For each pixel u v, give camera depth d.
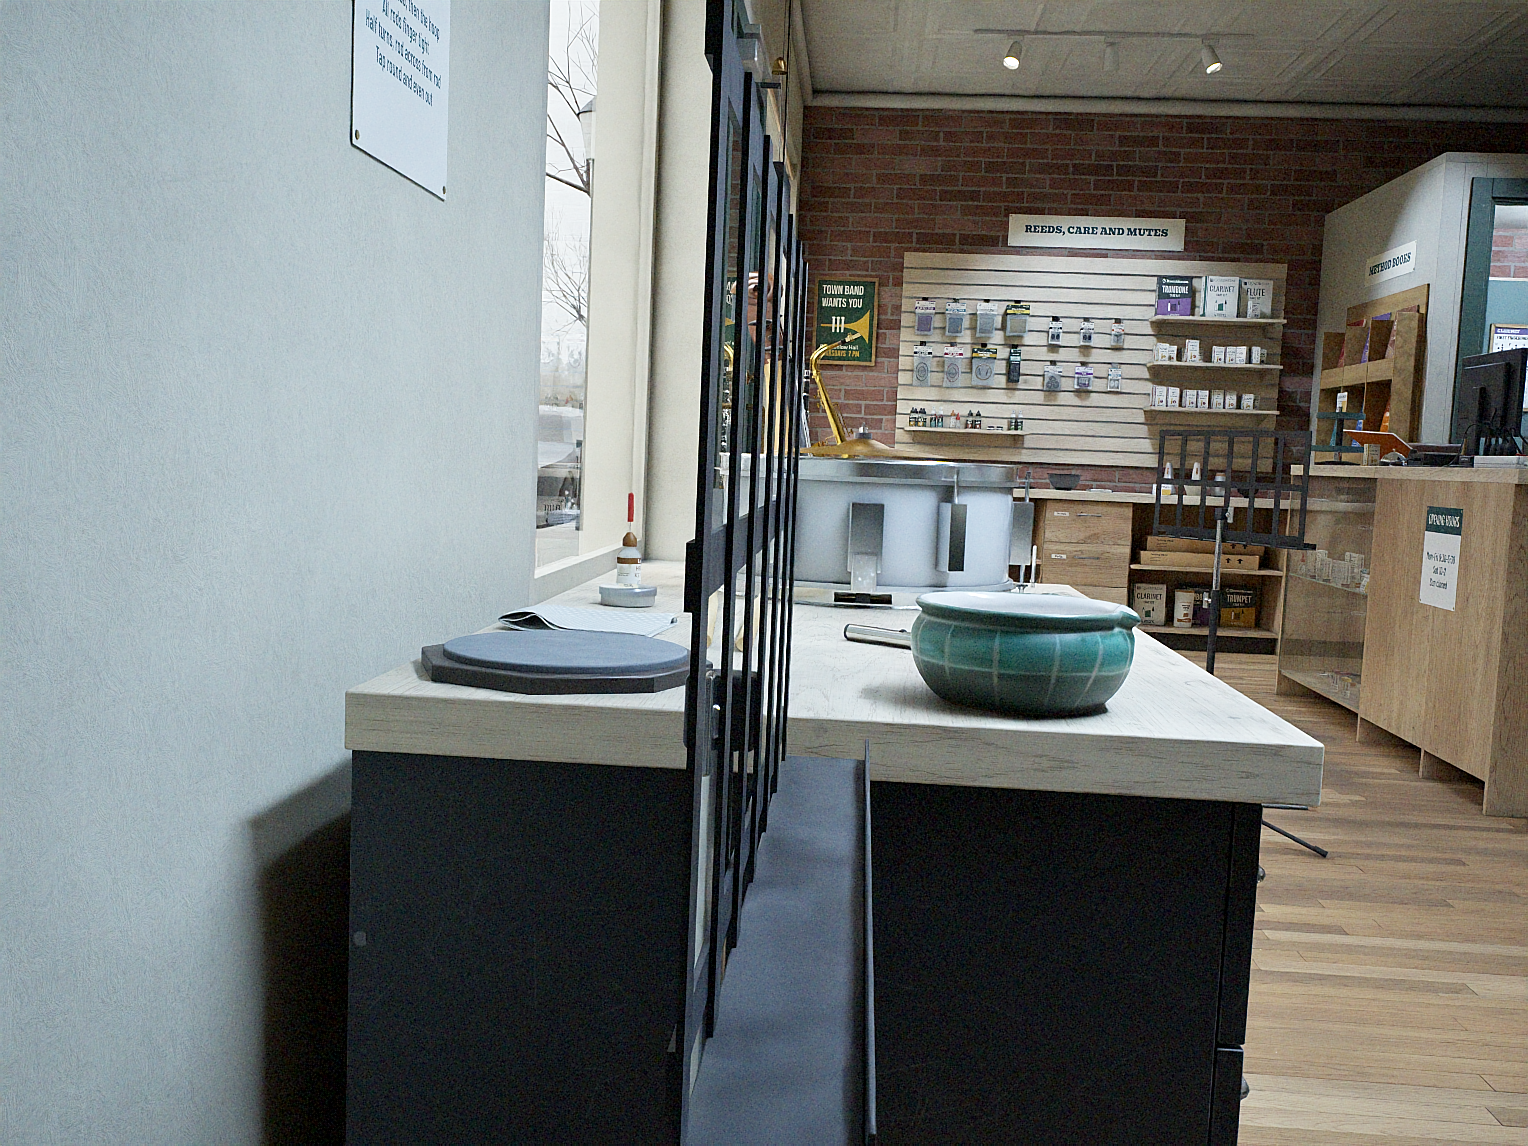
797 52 6.335
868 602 1.530
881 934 0.919
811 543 1.561
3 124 0.644
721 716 0.395
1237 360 7.104
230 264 0.878
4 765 0.669
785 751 0.773
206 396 0.855
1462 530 4.058
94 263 0.725
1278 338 7.199
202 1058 0.893
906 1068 0.926
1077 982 0.912
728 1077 0.378
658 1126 0.943
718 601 1.556
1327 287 7.055
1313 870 3.223
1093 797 0.901
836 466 1.540
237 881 0.932
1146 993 0.909
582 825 0.929
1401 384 5.811
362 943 0.948
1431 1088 2.093
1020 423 7.292
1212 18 5.827
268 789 0.975
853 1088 0.375
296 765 1.022
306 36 0.977
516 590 1.656
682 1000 0.326
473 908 0.939
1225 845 0.897
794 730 0.897
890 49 6.471
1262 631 7.107
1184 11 5.771
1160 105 7.116
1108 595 7.032
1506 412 4.274
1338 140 7.115
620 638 1.090
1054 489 7.346
